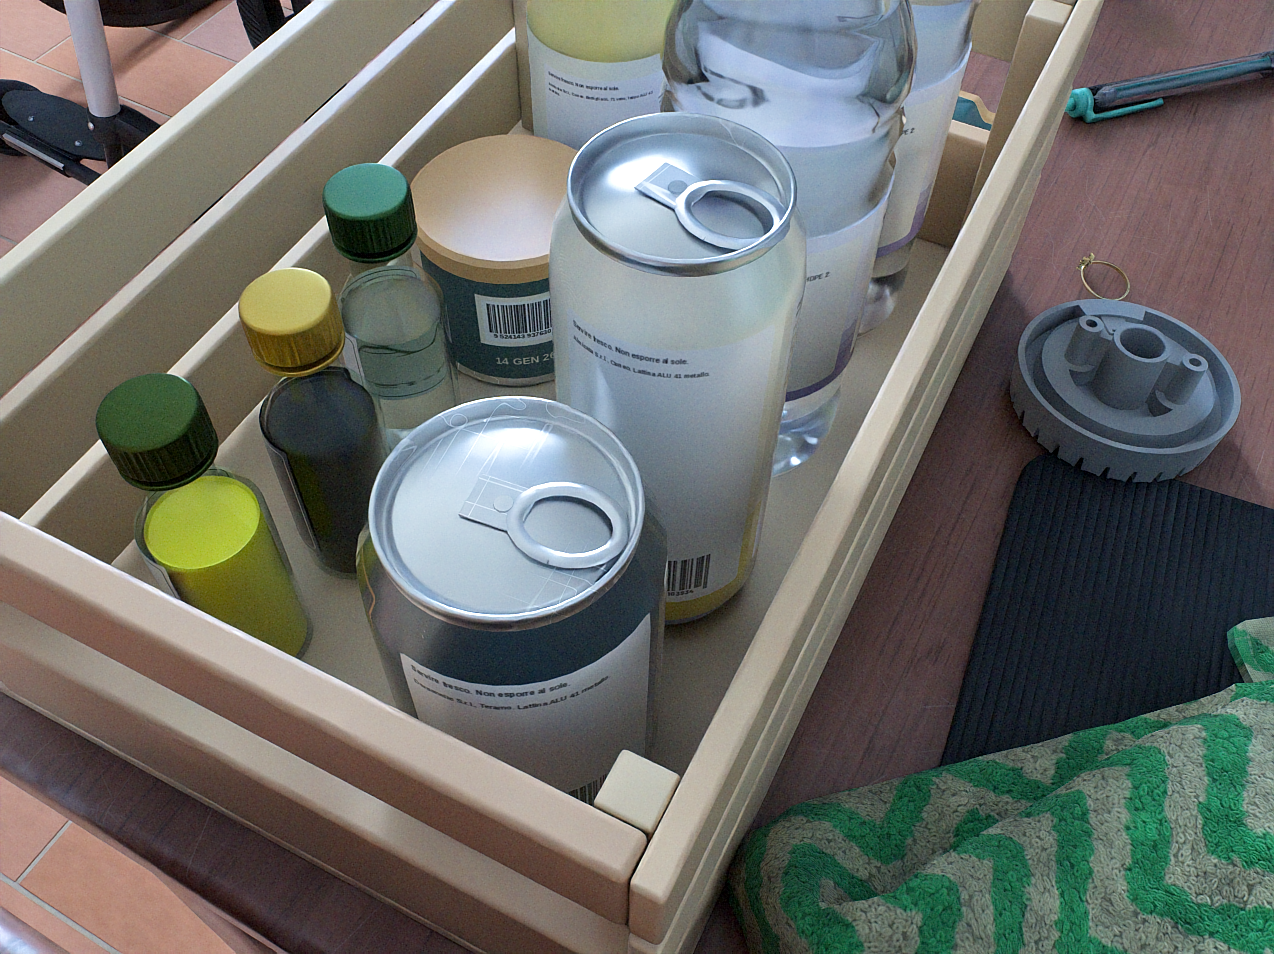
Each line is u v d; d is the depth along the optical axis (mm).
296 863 314
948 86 341
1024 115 325
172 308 337
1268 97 523
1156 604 362
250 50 1798
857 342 421
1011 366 425
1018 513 381
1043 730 336
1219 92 525
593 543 234
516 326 381
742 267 239
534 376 401
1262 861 271
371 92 385
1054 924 262
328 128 372
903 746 337
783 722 291
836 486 248
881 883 286
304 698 217
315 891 309
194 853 315
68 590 230
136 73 1758
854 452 253
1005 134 390
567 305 254
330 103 376
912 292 436
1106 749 315
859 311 338
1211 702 327
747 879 285
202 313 350
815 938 255
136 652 235
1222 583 367
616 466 248
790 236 247
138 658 238
